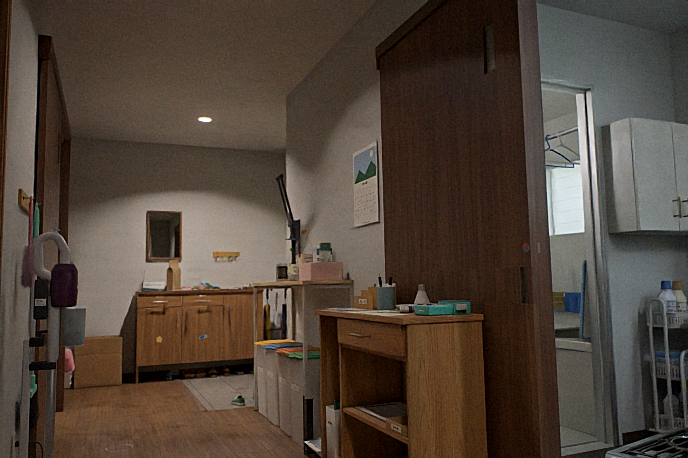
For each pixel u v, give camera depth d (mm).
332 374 2584
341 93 3367
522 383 1807
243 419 3684
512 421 1848
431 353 1872
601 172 3060
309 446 2861
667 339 2895
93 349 5015
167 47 3460
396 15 2739
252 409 3979
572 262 4229
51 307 1953
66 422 3694
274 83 4114
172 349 5265
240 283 5940
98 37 3302
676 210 2986
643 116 3248
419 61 2446
